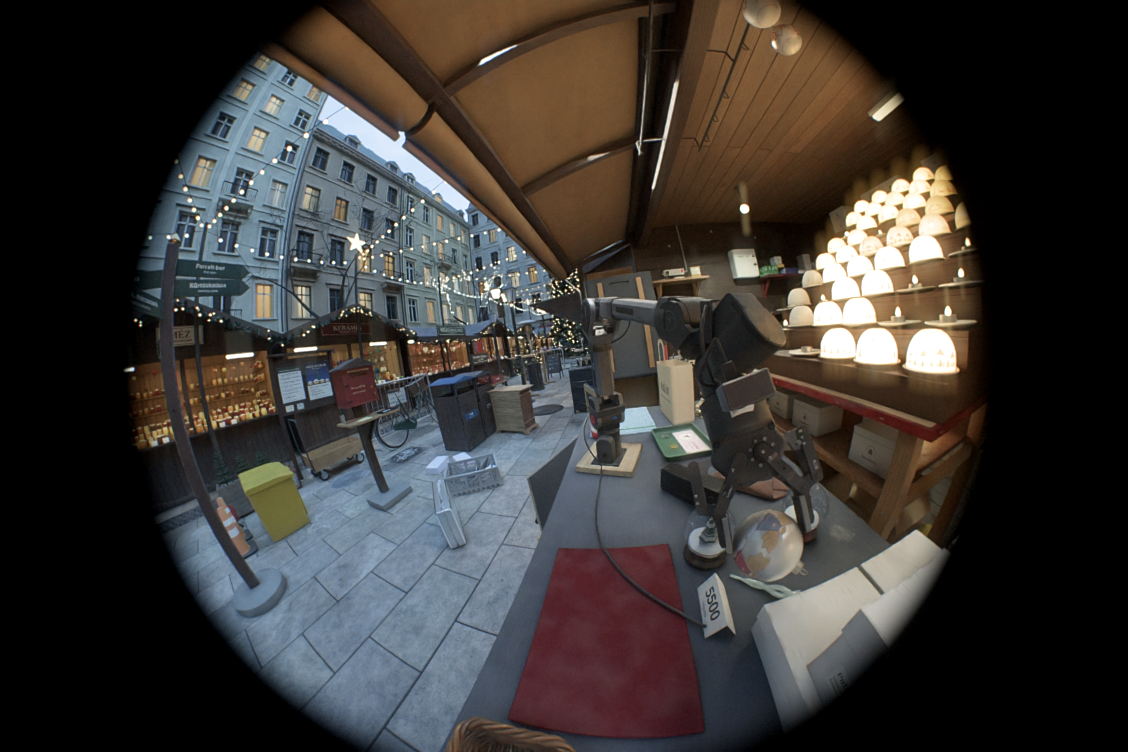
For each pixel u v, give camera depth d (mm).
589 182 1130
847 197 884
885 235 289
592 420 607
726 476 185
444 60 272
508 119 564
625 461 571
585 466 584
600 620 186
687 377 745
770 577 107
